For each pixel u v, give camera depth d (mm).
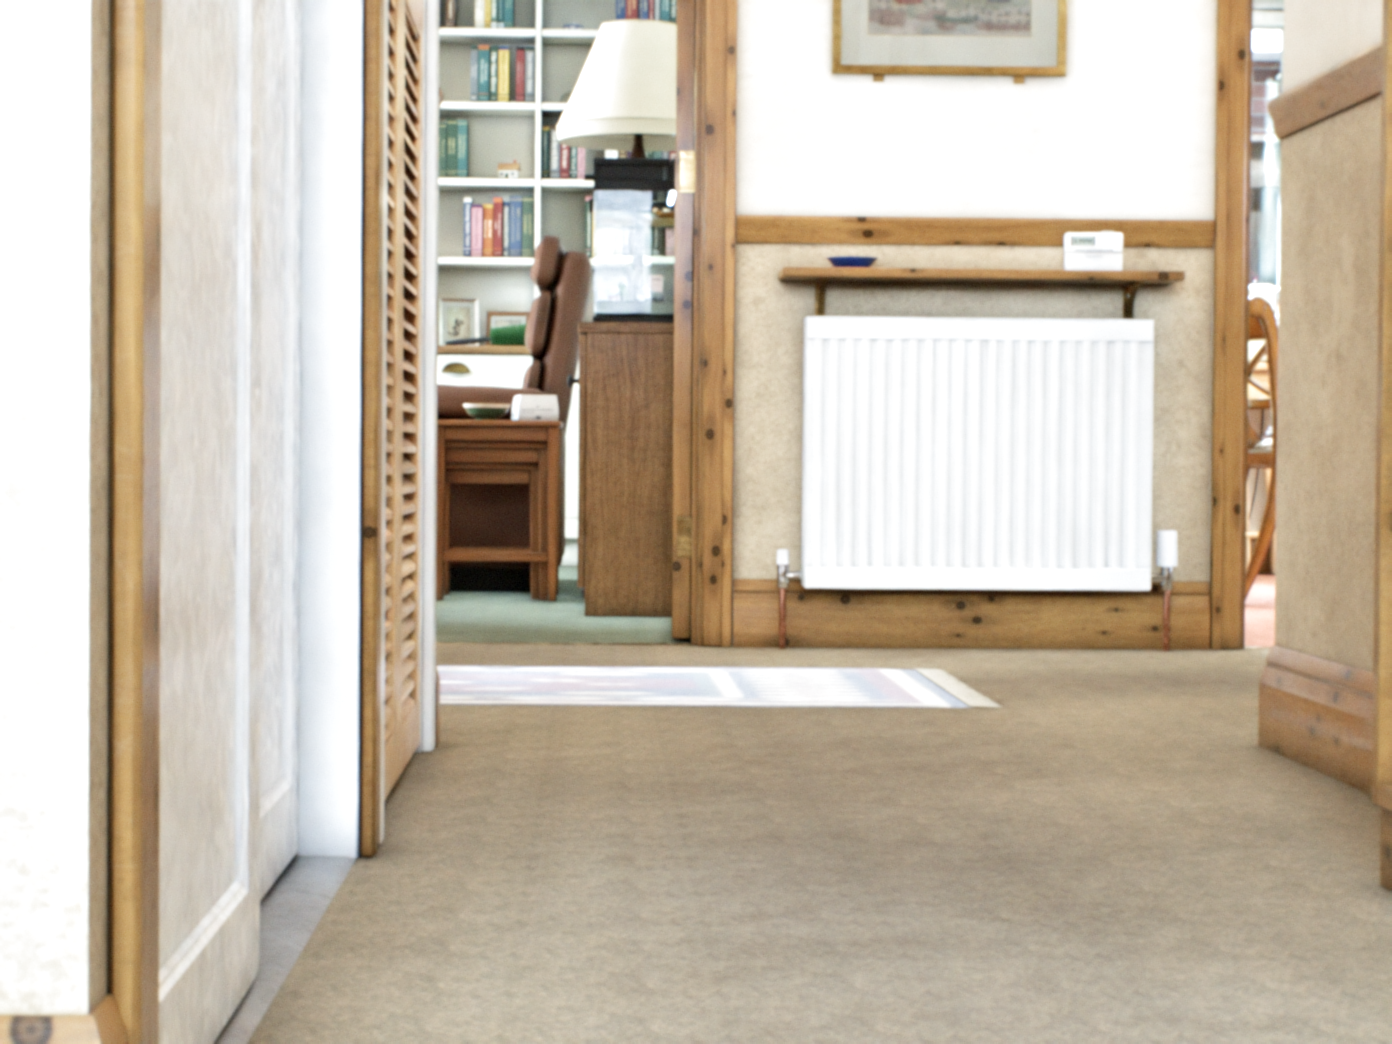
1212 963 2235
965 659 5585
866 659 5563
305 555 2758
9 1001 1283
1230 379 5909
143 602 1338
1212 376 5918
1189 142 5909
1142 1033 1960
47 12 1272
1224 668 5400
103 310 1313
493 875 2671
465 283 10414
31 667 1279
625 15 10408
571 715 4318
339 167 2749
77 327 1276
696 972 2178
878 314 5894
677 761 3680
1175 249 5913
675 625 6013
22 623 1279
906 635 5898
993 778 3514
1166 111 5906
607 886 2609
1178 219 5913
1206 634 5920
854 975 2171
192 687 1800
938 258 5896
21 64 1272
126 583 1331
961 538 5814
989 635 5904
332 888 2572
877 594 5900
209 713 1880
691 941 2317
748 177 5878
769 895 2563
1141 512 5831
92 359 1285
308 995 2074
